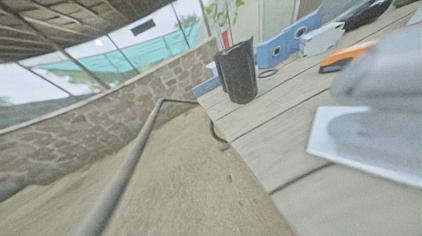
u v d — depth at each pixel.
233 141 0.261
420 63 0.101
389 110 0.130
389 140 0.134
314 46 0.429
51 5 1.880
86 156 2.346
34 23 2.133
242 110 0.351
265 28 2.132
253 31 2.332
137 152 0.192
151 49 7.193
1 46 2.544
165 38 5.987
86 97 9.231
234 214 0.688
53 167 2.282
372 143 0.134
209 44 1.973
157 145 1.825
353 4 0.704
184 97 2.338
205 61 2.099
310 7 2.192
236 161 0.957
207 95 0.634
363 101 0.126
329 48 0.423
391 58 0.106
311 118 0.223
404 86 0.109
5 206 2.446
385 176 0.135
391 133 0.137
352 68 0.126
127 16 3.050
